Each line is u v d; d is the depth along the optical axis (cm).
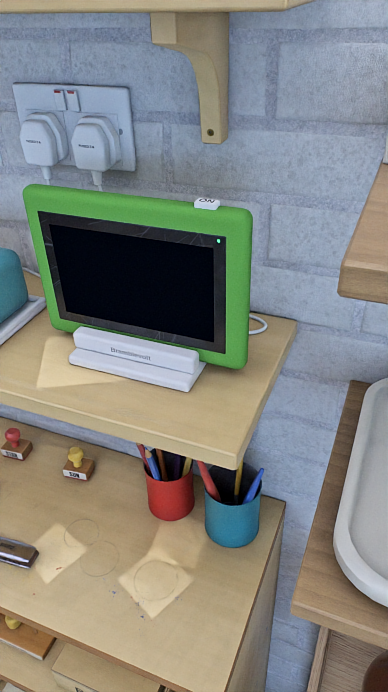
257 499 72.0
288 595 96.6
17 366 57.2
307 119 50.3
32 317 64.6
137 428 49.2
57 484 86.0
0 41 57.9
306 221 55.8
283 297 62.0
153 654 64.3
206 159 56.4
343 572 44.3
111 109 56.3
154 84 54.1
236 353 51.7
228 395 52.2
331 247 56.4
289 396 70.0
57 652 90.8
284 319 62.9
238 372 55.1
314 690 72.1
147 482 77.3
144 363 54.9
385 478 49.0
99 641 65.8
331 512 49.1
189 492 78.2
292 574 92.2
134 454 90.4
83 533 78.4
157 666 63.2
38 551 76.2
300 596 42.8
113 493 84.1
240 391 52.7
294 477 78.6
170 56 52.0
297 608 42.6
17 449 89.8
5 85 60.6
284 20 46.5
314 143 51.4
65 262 53.5
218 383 53.8
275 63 48.9
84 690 82.5
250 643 74.9
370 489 48.1
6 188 68.9
